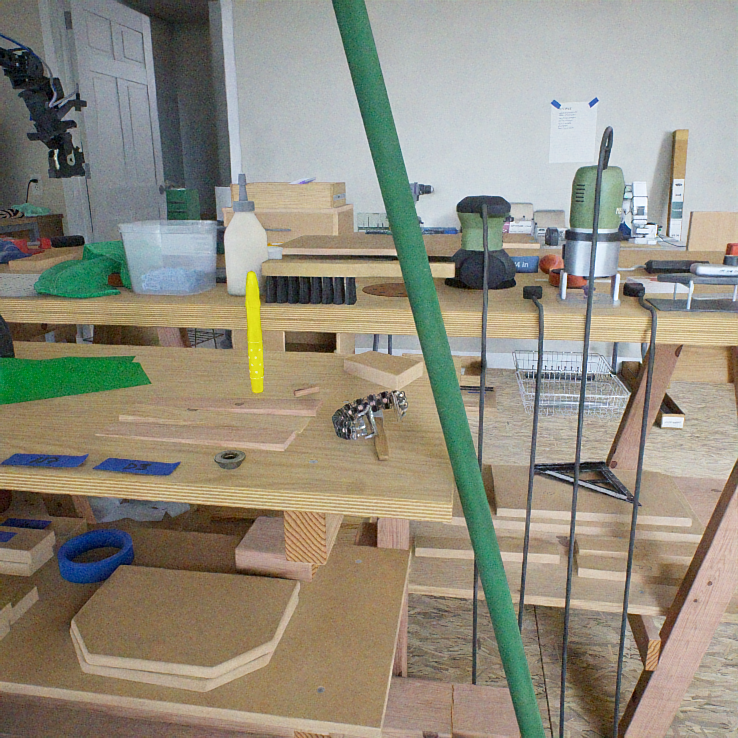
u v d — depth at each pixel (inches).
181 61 255.66
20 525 37.13
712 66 118.98
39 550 34.05
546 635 60.25
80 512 47.98
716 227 61.42
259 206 121.70
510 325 36.34
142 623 28.70
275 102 132.61
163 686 26.50
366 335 143.80
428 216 134.41
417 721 33.30
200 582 31.53
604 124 124.46
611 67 121.53
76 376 32.34
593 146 125.81
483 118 127.45
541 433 106.05
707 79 119.70
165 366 34.75
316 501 21.15
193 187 269.33
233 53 130.61
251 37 129.75
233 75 131.83
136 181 168.53
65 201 145.07
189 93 258.70
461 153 129.92
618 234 36.56
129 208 164.94
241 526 53.66
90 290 41.57
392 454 23.91
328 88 130.27
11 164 145.11
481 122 127.71
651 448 100.17
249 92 132.83
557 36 121.44
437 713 33.78
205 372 33.69
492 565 22.36
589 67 122.09
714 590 41.83
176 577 31.92
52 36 135.28
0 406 28.99
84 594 32.28
